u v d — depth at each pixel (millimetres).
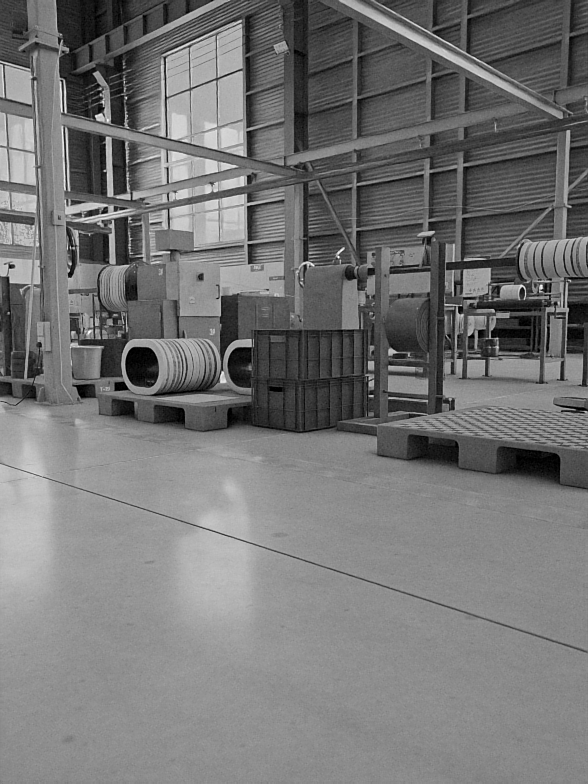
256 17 20130
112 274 6668
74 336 19514
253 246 20959
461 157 15734
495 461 2665
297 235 15429
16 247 24585
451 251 7863
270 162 14595
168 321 5825
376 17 7504
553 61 14329
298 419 3681
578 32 13783
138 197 18882
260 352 3835
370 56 17456
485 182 15592
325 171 14188
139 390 4391
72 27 25548
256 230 20813
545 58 14437
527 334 14303
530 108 10429
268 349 3780
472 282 12840
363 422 3792
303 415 3687
